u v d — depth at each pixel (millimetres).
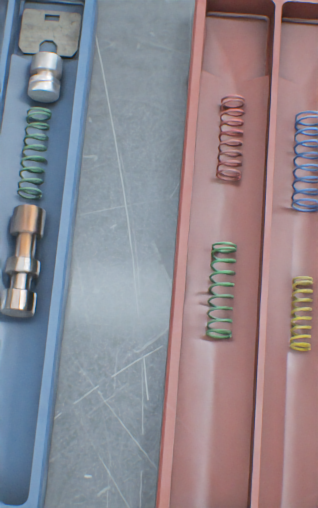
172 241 380
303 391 360
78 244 379
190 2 410
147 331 369
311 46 401
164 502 335
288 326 366
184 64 402
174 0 411
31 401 353
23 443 349
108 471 354
